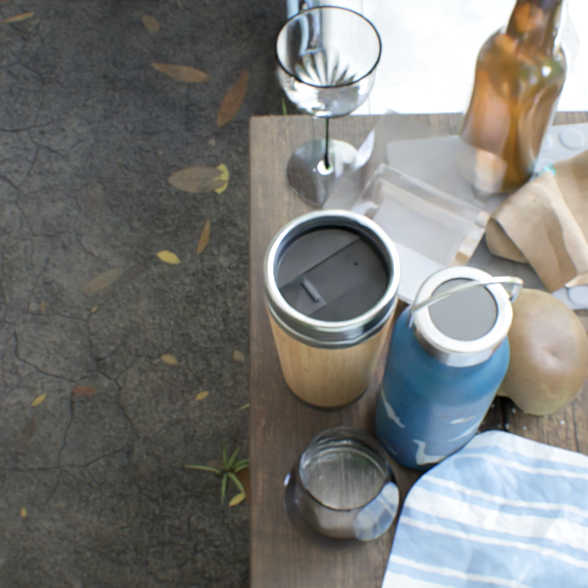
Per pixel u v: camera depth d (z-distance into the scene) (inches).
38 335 68.53
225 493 63.47
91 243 71.67
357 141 32.92
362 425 28.61
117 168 74.48
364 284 23.69
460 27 45.19
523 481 27.61
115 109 76.90
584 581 25.85
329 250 24.10
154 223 72.32
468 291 21.38
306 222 23.85
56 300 69.70
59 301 69.66
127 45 79.72
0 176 74.36
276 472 28.03
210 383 66.81
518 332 26.78
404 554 26.83
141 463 64.42
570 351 26.86
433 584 26.38
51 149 75.35
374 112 43.12
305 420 28.70
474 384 22.28
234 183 73.72
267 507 27.59
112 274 70.45
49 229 72.25
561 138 32.63
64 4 81.85
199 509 63.03
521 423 28.55
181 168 74.37
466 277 21.47
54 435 65.32
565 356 26.79
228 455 64.59
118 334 68.48
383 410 26.00
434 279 21.45
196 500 63.29
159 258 71.05
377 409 27.40
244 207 72.79
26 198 73.46
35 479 64.00
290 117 33.39
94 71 78.60
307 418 28.73
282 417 28.75
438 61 44.32
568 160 31.44
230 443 64.94
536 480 27.50
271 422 28.69
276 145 32.89
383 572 26.74
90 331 68.61
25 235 72.06
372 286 23.66
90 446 64.96
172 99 77.22
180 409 66.02
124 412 65.98
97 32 80.40
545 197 28.83
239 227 72.06
